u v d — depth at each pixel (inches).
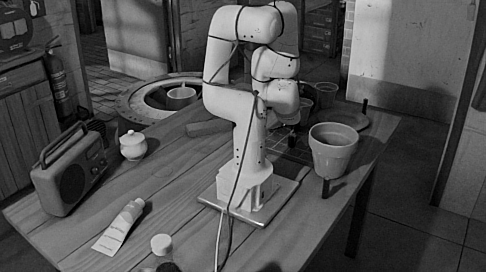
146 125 93.08
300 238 35.05
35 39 85.84
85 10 215.15
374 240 73.19
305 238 35.04
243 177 37.69
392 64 117.62
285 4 34.42
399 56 115.31
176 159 46.99
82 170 38.89
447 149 74.74
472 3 64.42
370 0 112.38
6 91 72.98
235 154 37.61
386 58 117.81
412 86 117.18
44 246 33.32
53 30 89.40
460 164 74.19
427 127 114.72
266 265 32.20
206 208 38.93
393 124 54.89
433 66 110.92
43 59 84.75
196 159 47.00
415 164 96.72
